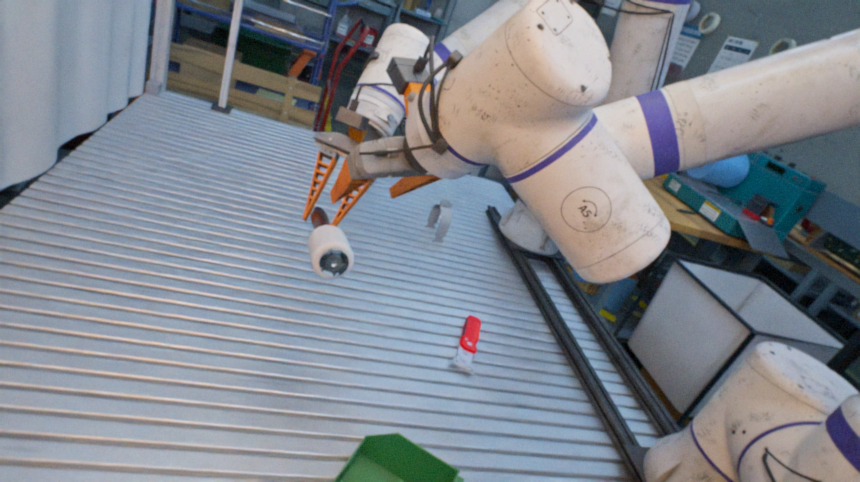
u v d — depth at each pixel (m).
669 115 0.529
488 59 0.403
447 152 0.480
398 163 0.549
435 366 0.922
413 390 0.849
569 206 0.435
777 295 2.082
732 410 0.707
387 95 0.852
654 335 2.012
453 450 0.771
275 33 3.395
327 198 1.360
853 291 1.986
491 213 1.627
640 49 1.025
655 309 2.030
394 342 0.940
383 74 0.855
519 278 1.348
